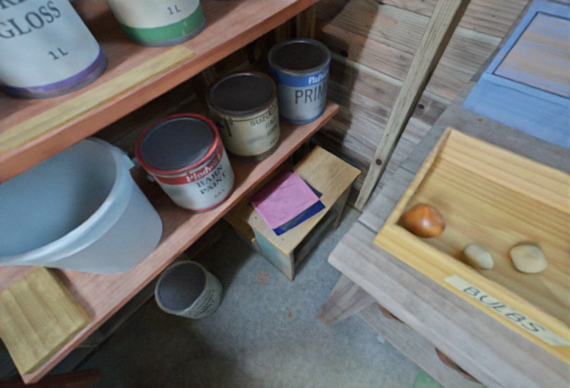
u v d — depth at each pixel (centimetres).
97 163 48.4
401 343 79.0
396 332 80.5
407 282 26.2
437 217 25.6
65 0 27.0
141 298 103.2
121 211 40.3
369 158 107.2
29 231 45.1
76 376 84.3
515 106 35.2
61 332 44.3
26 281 48.9
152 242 52.1
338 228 122.7
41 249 33.4
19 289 48.2
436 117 76.0
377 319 82.6
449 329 24.0
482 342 23.4
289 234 73.0
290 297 106.7
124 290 49.5
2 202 42.3
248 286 109.3
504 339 23.5
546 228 28.4
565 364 22.6
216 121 57.1
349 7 70.9
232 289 108.8
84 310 47.9
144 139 48.6
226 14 38.2
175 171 44.6
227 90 56.3
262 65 92.1
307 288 108.4
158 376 93.5
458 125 37.8
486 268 25.0
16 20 23.4
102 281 50.5
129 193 42.1
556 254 26.9
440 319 24.4
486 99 36.8
